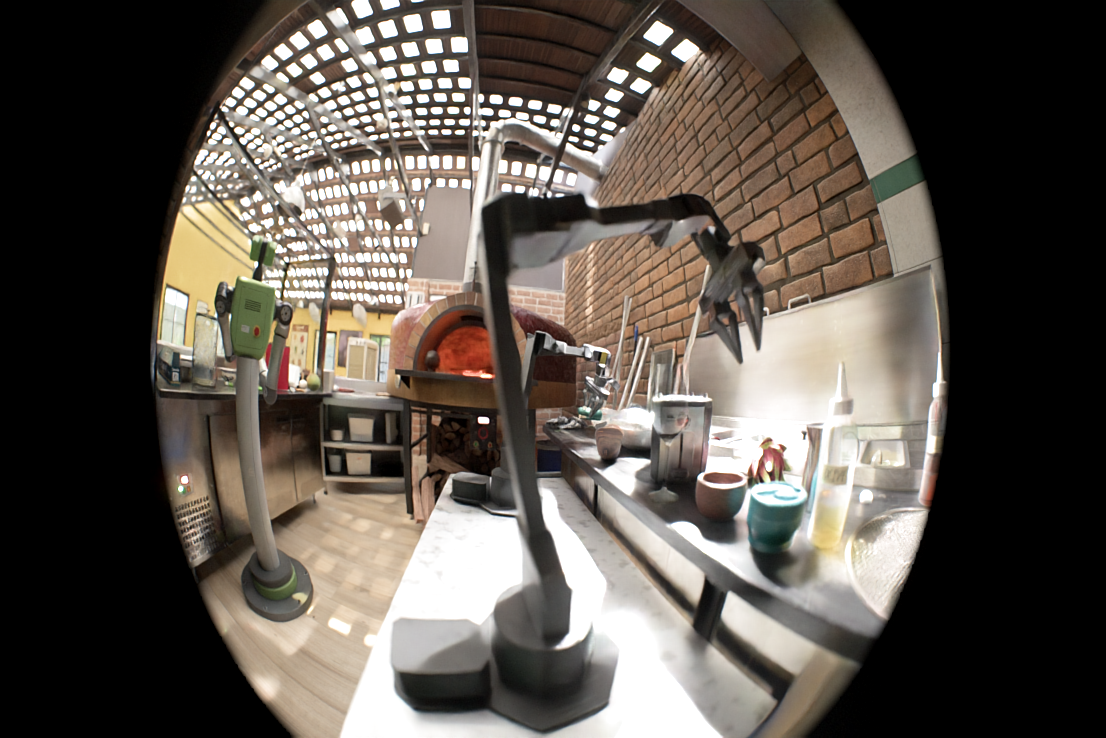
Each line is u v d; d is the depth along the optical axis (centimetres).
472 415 208.9
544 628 20.0
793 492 22.5
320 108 145.6
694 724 9.7
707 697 12.4
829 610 6.5
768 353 83.3
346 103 174.6
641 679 18.7
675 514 40.0
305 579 67.2
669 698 14.6
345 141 270.5
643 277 201.1
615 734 11.7
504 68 176.6
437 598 31.8
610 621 30.3
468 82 200.3
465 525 58.5
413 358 183.8
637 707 14.7
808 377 61.3
